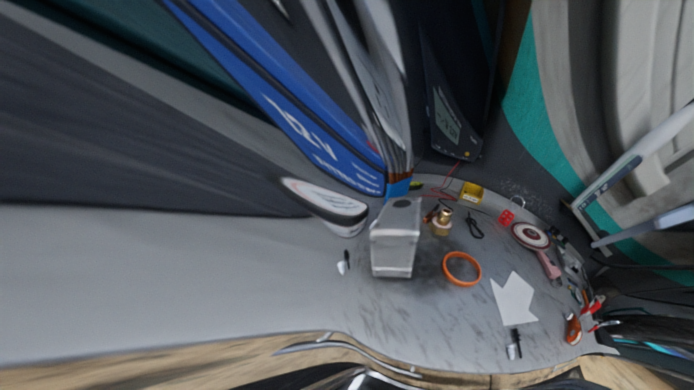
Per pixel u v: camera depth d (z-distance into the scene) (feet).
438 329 0.643
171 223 0.441
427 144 1.071
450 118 0.899
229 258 0.420
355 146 0.714
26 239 0.382
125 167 0.487
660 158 1.307
